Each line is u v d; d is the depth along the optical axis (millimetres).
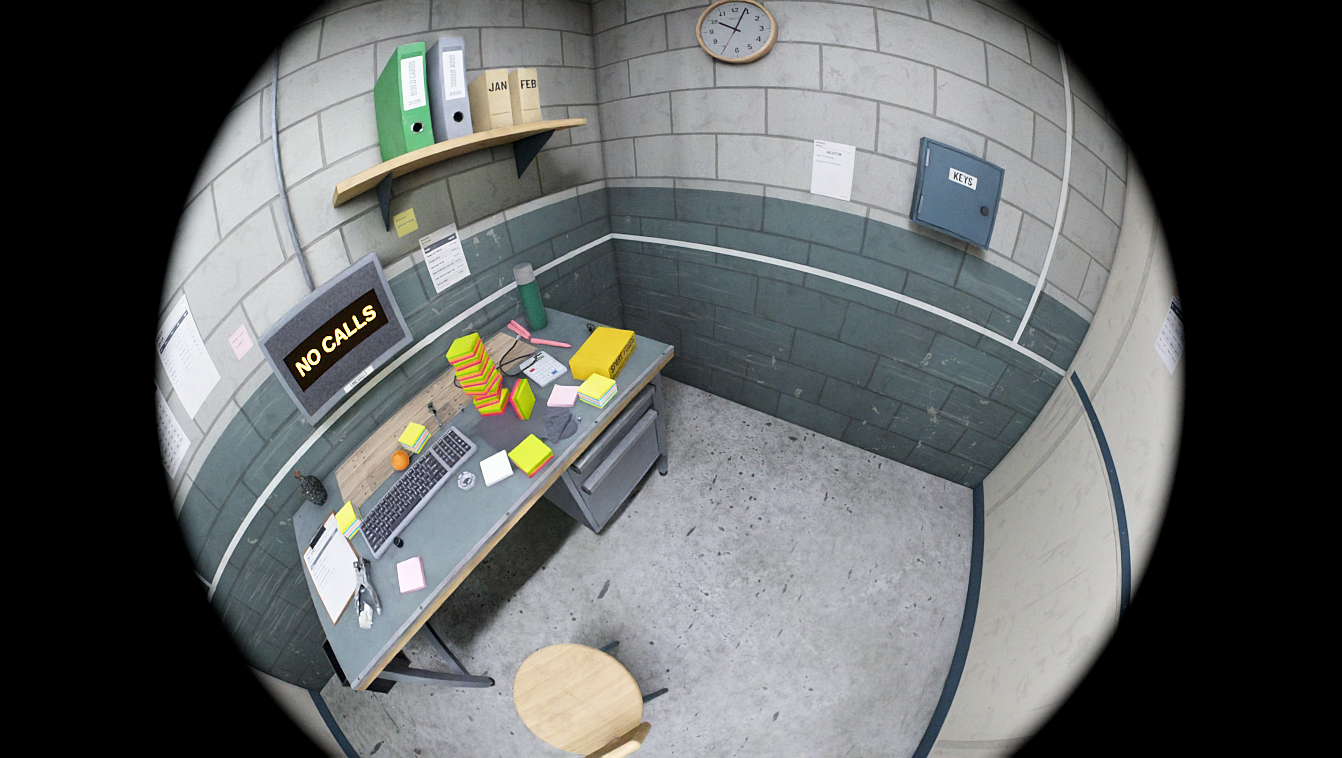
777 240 1179
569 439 783
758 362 1605
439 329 966
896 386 1232
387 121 416
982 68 293
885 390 1278
